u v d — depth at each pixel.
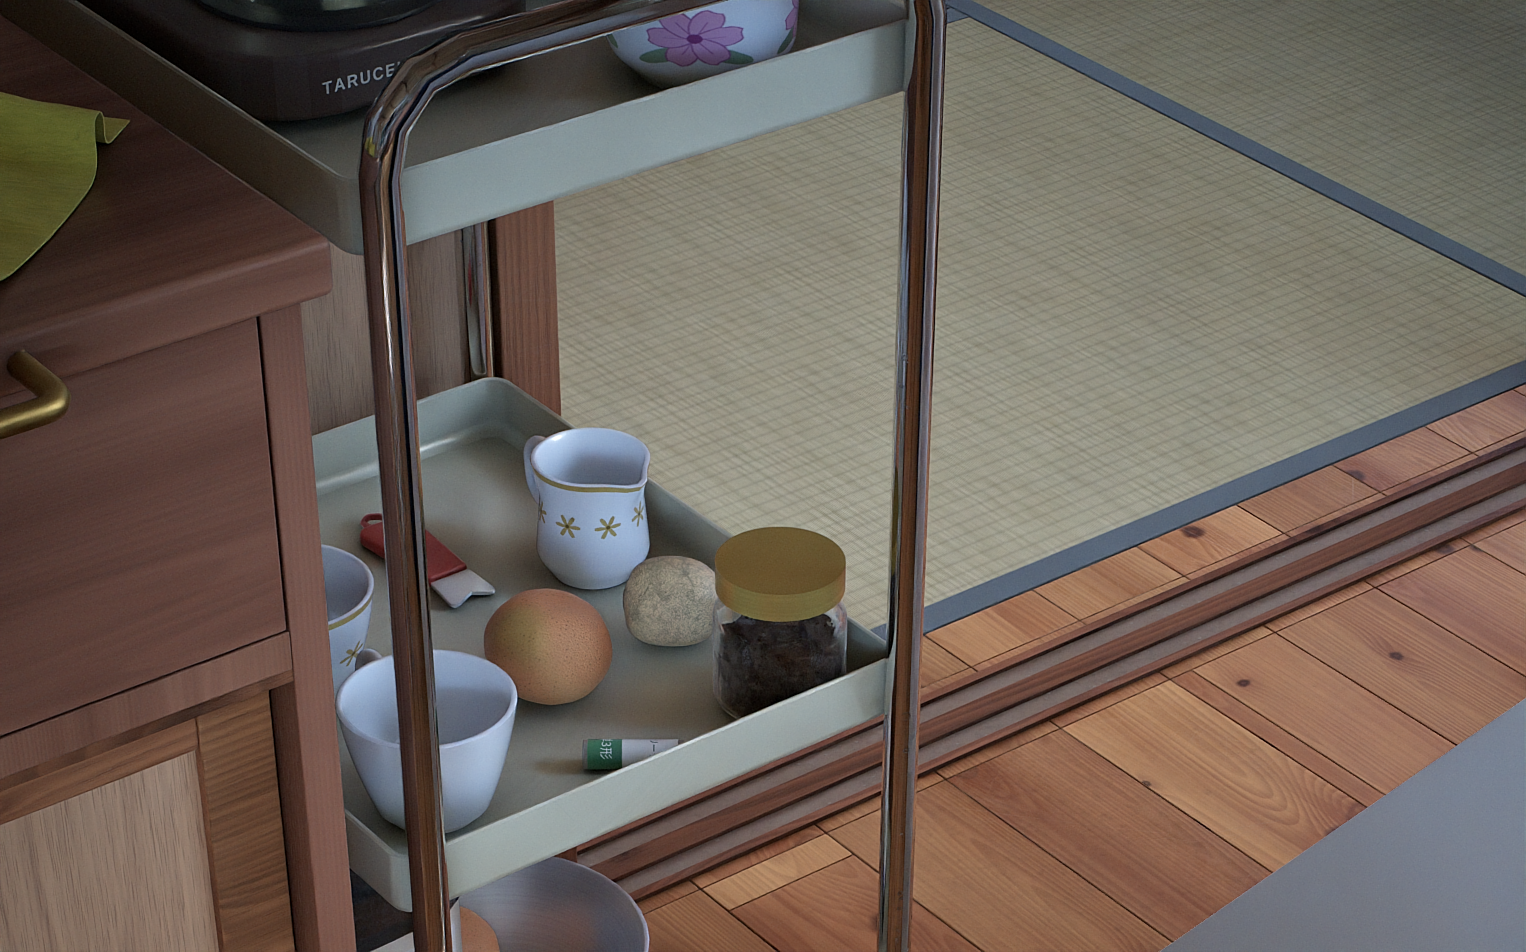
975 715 2.452
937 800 2.374
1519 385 2.877
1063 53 3.398
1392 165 3.213
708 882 2.292
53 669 1.296
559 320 2.923
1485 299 3.000
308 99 1.432
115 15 1.477
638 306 2.947
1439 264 3.051
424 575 1.436
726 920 2.259
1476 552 2.658
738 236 3.059
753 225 3.077
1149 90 3.333
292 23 1.441
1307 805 2.382
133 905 1.416
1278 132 3.265
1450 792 1.530
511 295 1.921
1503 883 1.525
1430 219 3.123
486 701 1.616
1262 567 2.631
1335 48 3.427
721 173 3.161
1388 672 2.519
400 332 1.362
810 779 2.384
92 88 1.362
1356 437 2.797
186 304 1.238
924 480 1.604
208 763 1.397
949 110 3.284
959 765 2.409
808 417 2.800
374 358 1.370
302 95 1.430
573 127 1.389
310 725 1.395
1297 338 2.932
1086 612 2.574
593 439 1.781
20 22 1.518
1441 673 2.520
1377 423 2.817
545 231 1.914
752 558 1.653
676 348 2.888
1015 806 2.371
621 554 1.765
